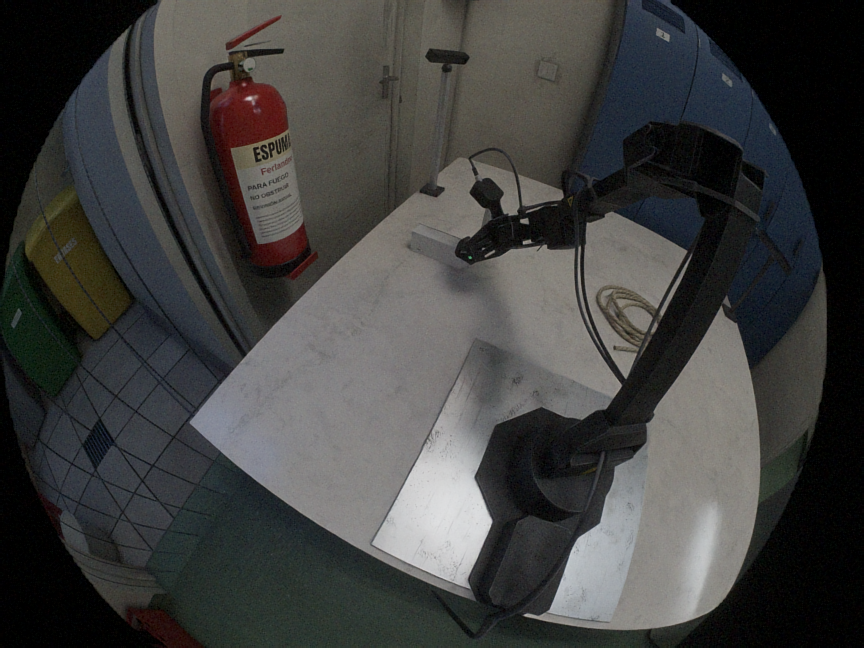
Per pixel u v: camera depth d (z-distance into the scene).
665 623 0.207
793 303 0.667
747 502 0.317
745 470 0.367
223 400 0.432
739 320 0.945
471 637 0.252
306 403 0.447
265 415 0.427
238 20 0.324
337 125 0.893
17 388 0.576
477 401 0.461
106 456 0.899
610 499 0.363
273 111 0.387
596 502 0.292
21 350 0.636
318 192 0.979
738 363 0.557
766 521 0.403
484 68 1.189
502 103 1.290
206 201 0.507
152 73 0.264
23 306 0.624
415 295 0.605
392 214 0.789
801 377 0.608
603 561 0.304
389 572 0.849
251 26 0.424
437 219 0.789
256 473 0.370
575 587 0.285
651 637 0.515
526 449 0.353
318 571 0.825
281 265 0.600
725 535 0.287
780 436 0.669
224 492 0.949
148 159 0.438
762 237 0.498
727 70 0.331
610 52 0.731
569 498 0.297
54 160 0.692
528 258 0.715
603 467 0.249
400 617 0.746
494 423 0.439
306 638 0.654
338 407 0.448
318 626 0.693
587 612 0.257
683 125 0.123
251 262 0.598
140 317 1.413
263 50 0.345
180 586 0.664
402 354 0.517
